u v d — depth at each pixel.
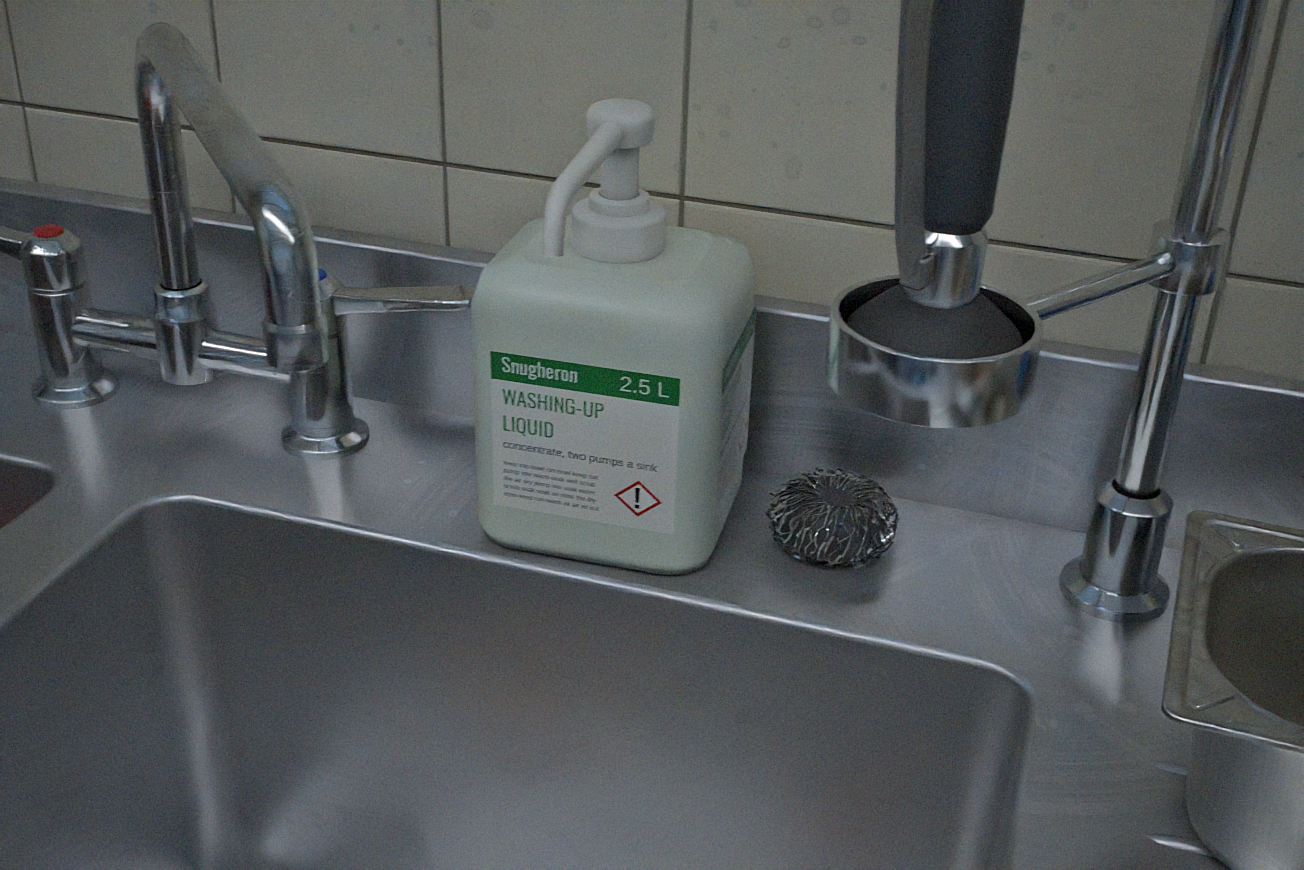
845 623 0.789
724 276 0.779
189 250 0.902
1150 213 0.800
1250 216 0.786
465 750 0.899
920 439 0.878
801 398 0.889
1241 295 0.806
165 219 0.886
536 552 0.831
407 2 0.874
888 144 0.827
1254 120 0.764
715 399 0.771
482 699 0.878
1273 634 0.695
